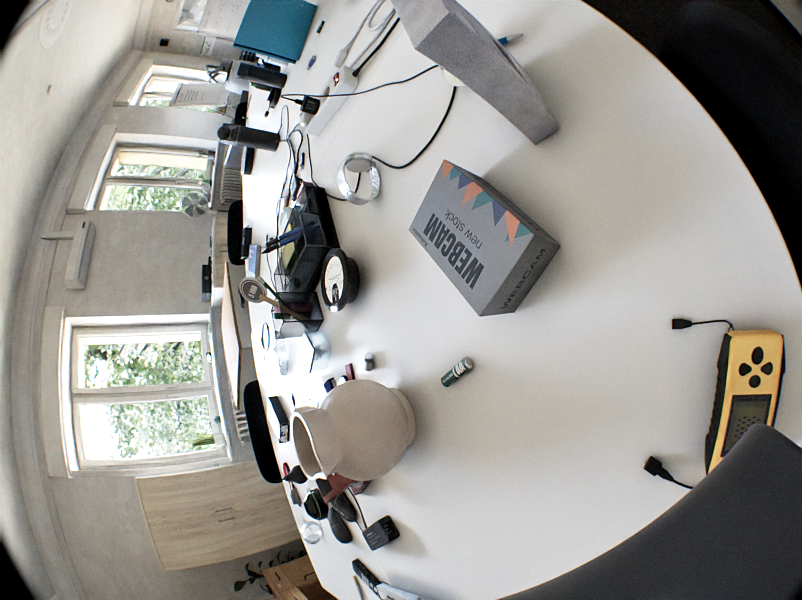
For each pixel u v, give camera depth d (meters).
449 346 0.382
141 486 1.395
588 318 0.252
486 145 0.333
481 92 0.205
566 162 0.261
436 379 0.399
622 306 0.227
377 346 0.498
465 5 0.337
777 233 0.104
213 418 2.616
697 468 0.155
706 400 0.160
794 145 0.065
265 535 1.938
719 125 0.161
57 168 1.488
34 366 1.011
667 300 0.194
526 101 0.220
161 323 2.578
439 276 0.394
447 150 0.379
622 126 0.212
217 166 3.652
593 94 0.229
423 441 0.419
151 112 3.031
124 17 1.745
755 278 0.126
